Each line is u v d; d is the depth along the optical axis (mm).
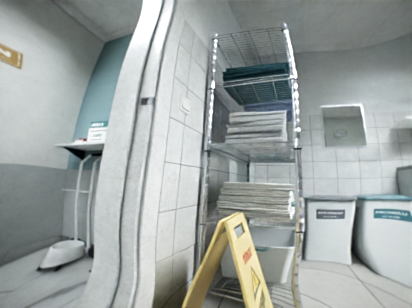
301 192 766
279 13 1676
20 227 1357
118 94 697
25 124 1389
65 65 1671
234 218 641
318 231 1435
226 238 696
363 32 1874
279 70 997
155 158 622
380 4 1682
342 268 1254
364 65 2016
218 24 1293
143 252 544
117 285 518
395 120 1791
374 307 1012
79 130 1788
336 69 2115
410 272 1238
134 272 512
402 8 1751
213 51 1071
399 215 1276
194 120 899
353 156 1863
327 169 1913
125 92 688
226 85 1073
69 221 1577
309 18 1714
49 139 1577
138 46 737
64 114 1711
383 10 1726
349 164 1859
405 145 1712
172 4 757
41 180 1482
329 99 2070
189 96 868
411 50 1920
